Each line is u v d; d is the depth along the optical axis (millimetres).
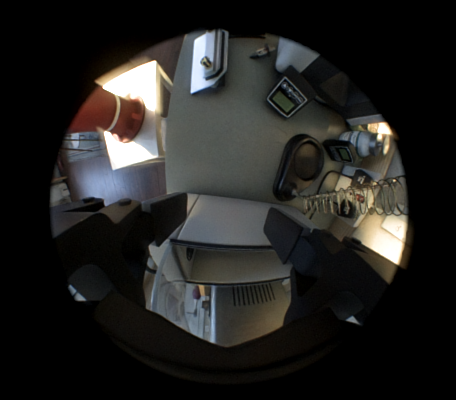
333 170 178
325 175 187
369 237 143
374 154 75
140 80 127
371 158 127
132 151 257
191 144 152
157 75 141
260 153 167
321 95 78
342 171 178
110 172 839
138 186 1005
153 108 197
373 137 63
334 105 82
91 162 687
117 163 265
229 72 87
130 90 137
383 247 95
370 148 76
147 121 216
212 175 184
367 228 155
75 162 582
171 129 134
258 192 207
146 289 1002
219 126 140
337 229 259
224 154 166
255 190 204
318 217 261
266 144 159
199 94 107
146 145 258
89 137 511
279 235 51
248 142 157
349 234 207
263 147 162
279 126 141
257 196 212
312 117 124
